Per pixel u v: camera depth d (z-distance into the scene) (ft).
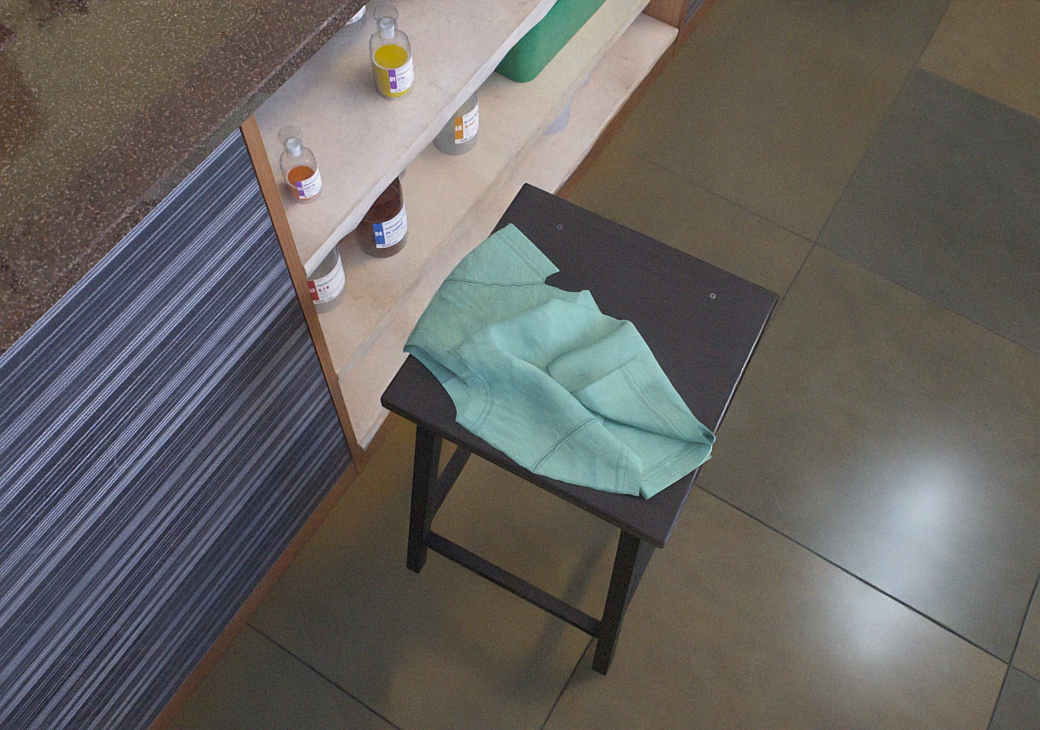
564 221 3.630
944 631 4.957
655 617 4.926
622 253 3.569
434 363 3.296
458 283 3.462
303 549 5.019
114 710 3.915
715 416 3.249
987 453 5.476
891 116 6.750
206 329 3.119
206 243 2.883
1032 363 5.789
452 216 4.752
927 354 5.787
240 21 2.794
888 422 5.546
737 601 4.986
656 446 3.168
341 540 5.052
